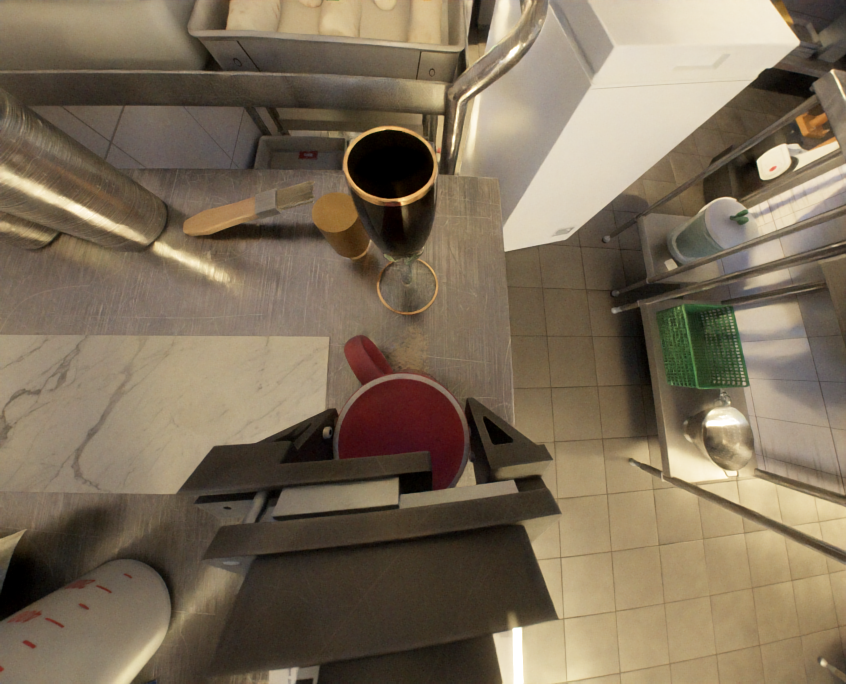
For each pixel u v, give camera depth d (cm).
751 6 43.0
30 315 19.5
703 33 39.7
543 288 120.0
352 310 22.0
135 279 20.9
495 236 24.5
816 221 54.3
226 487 6.2
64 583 16.4
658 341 98.4
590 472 106.0
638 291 124.6
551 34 48.0
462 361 22.0
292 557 5.2
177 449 18.6
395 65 20.0
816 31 158.7
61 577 16.4
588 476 105.6
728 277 71.7
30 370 18.6
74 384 18.7
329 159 63.0
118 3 15.5
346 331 21.6
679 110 53.7
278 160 61.8
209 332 20.6
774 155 112.3
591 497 104.1
